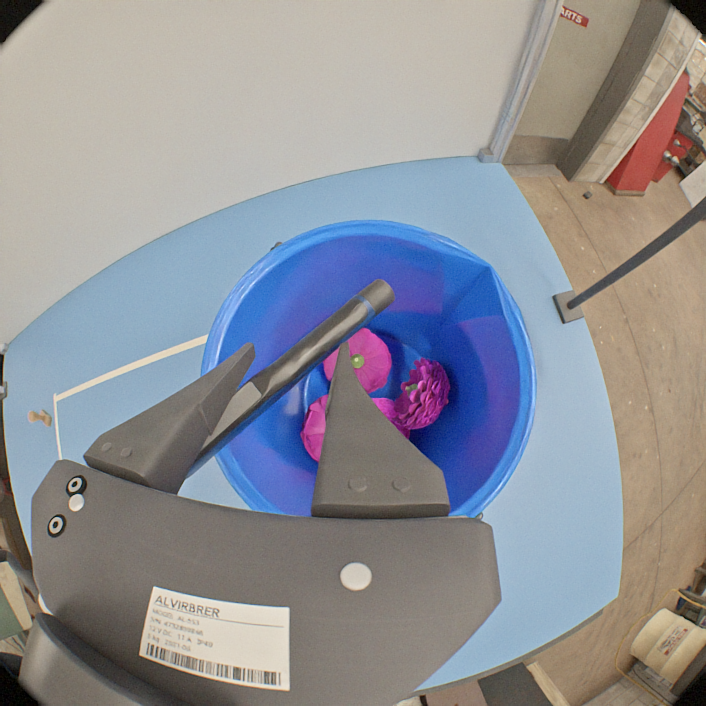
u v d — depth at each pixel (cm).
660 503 92.1
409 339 45.3
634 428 104.7
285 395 38.6
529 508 41.4
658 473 96.8
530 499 41.8
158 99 26.1
